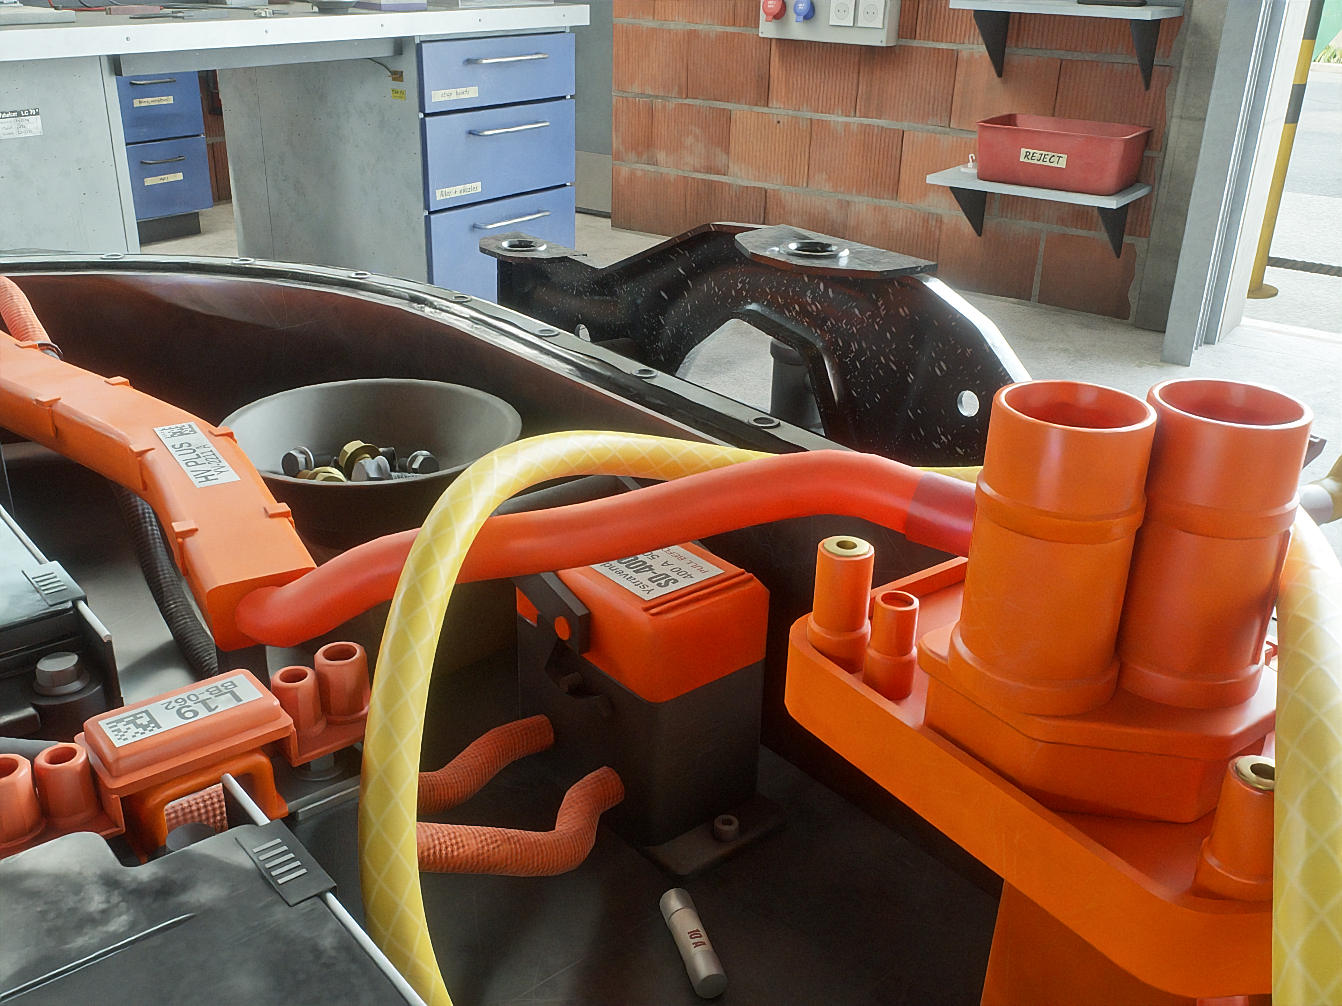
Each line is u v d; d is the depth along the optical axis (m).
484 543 0.354
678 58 4.516
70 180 2.347
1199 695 0.252
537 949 0.397
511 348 0.576
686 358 0.589
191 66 2.465
